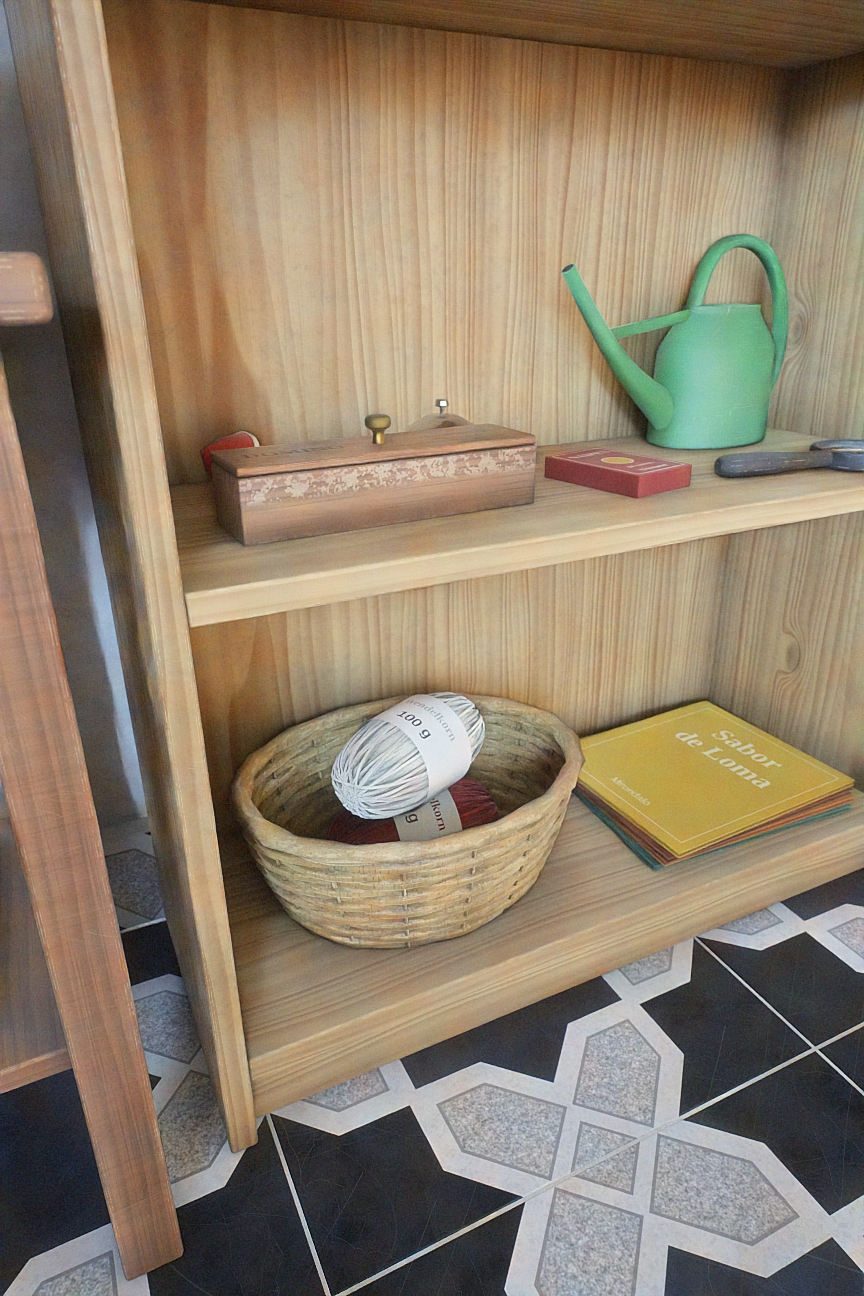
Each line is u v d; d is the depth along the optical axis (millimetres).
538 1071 659
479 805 730
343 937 666
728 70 757
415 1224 554
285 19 595
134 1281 526
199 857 499
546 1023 701
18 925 550
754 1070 658
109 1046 455
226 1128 596
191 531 550
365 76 630
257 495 508
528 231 729
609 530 549
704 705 990
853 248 765
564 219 739
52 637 365
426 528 549
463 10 593
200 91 588
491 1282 522
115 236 368
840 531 831
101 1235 551
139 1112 480
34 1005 489
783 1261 532
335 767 660
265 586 459
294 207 641
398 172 665
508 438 577
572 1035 690
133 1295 519
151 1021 708
